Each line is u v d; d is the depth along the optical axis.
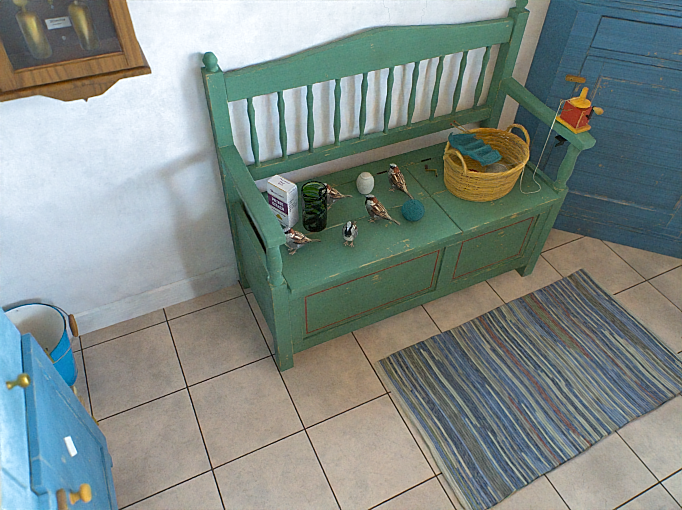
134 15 1.263
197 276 1.949
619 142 1.958
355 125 1.797
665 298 2.055
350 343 1.882
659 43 1.687
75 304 1.794
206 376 1.778
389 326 1.936
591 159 2.043
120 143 1.469
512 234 1.871
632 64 1.757
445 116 1.913
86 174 1.488
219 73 1.397
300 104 1.641
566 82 1.872
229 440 1.627
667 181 2.000
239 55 1.446
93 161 1.471
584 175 2.100
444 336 1.898
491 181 1.673
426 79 1.795
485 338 1.900
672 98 1.792
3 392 0.904
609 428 1.668
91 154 1.454
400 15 1.583
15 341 1.052
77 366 1.795
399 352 1.847
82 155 1.445
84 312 1.826
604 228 2.224
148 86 1.394
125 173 1.540
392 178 1.727
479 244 1.818
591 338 1.910
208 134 1.571
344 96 1.695
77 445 1.220
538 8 1.799
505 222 1.775
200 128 1.546
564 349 1.875
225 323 1.931
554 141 2.042
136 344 1.861
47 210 1.512
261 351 1.851
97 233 1.640
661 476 1.577
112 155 1.483
